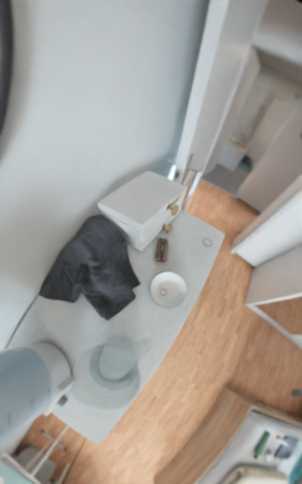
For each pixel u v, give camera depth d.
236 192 1.951
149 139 0.332
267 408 0.757
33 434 0.771
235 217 1.708
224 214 1.705
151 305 0.349
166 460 0.781
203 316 1.252
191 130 0.250
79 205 0.316
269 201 1.502
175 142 0.459
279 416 0.612
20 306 0.306
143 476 0.702
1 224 0.165
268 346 1.162
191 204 1.716
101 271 0.311
